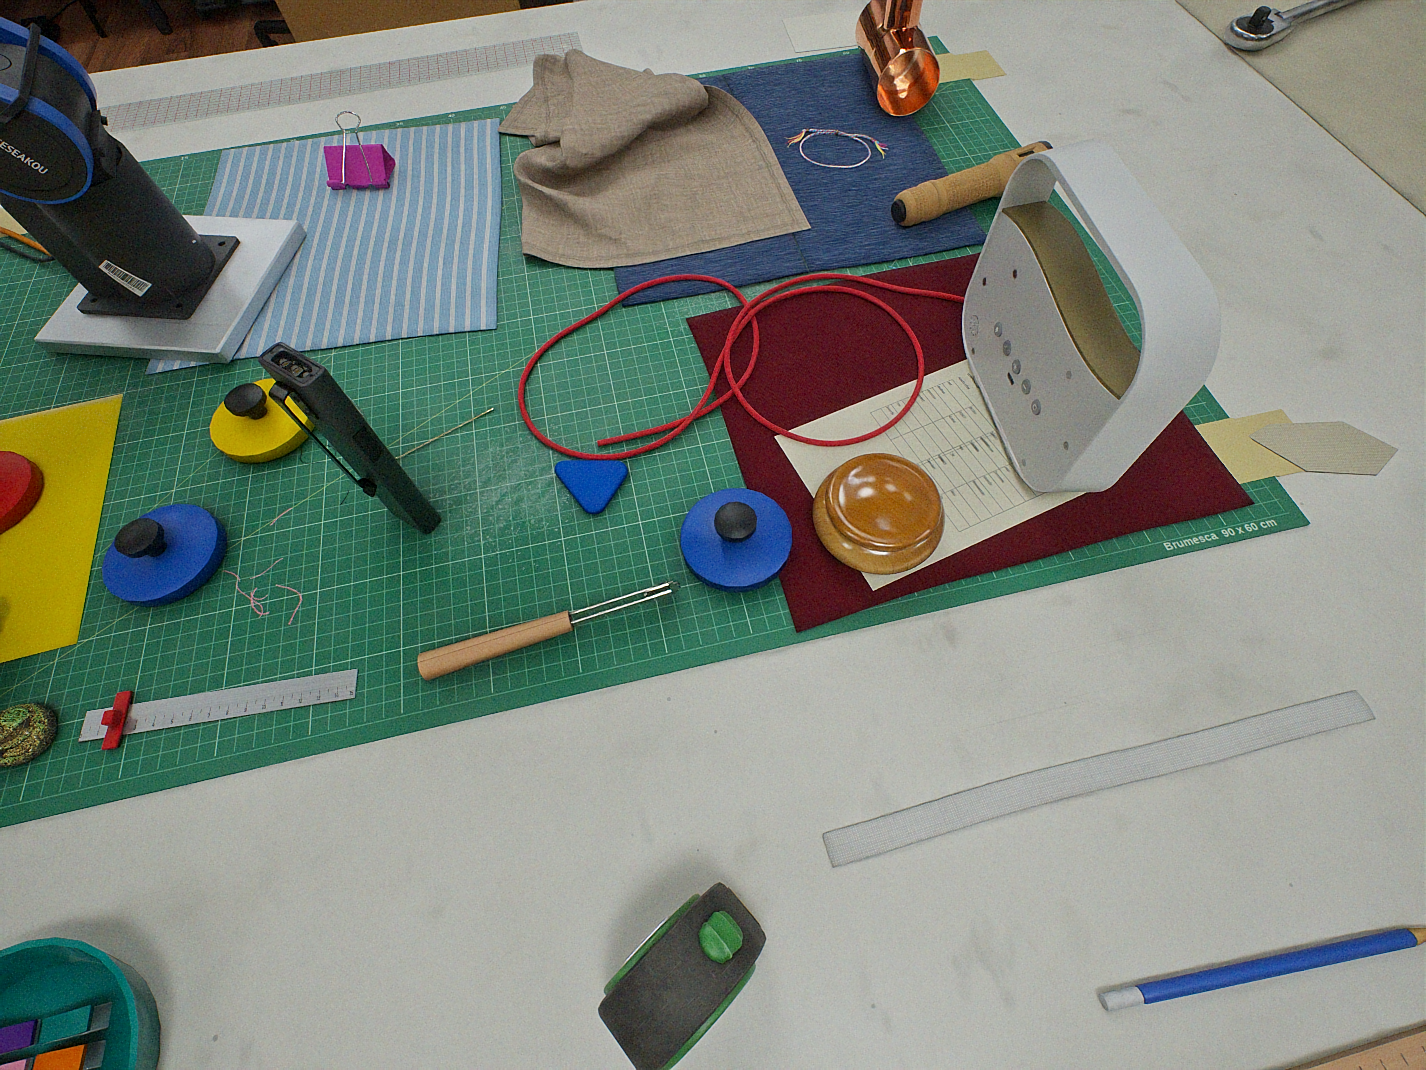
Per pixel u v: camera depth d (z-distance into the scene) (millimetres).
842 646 385
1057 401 374
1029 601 395
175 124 664
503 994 310
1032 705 366
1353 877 322
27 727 367
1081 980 306
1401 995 299
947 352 484
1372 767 345
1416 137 591
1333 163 579
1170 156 591
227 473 454
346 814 350
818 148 604
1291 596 391
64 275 556
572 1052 299
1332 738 353
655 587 382
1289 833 332
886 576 400
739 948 266
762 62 685
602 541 420
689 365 487
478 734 367
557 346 500
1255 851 328
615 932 320
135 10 2720
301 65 710
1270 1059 290
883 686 373
